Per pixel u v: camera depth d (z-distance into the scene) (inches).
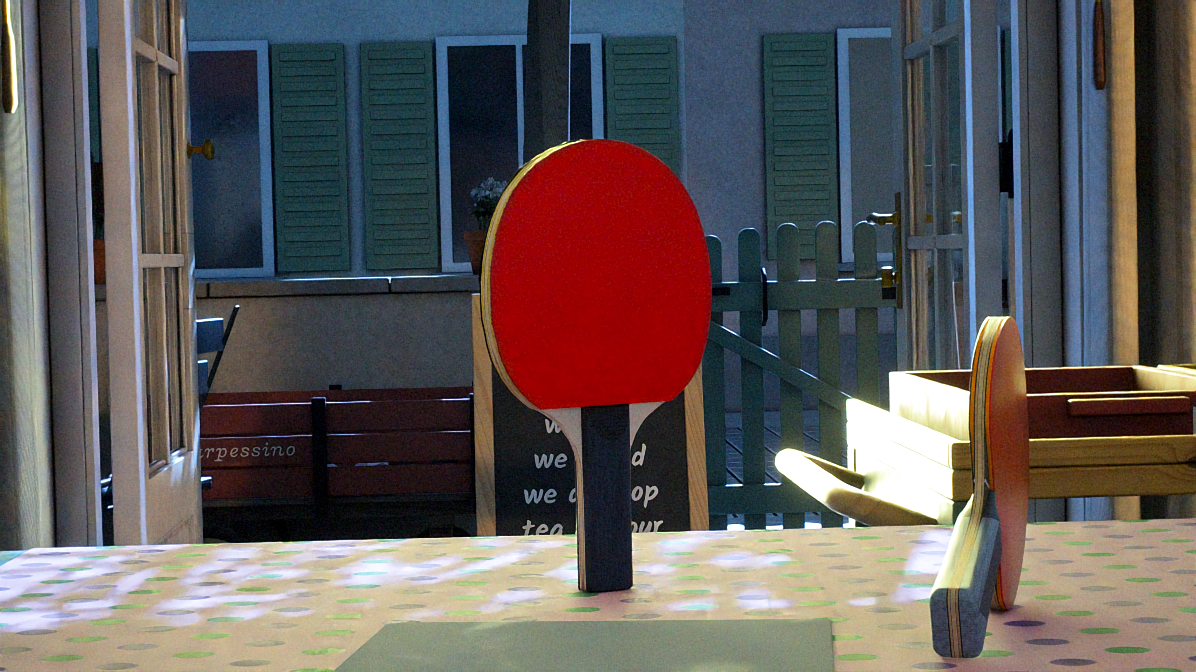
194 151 166.36
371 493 232.58
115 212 140.10
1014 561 47.55
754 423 264.42
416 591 51.50
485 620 47.15
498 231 49.11
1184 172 127.00
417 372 260.50
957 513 70.27
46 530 133.68
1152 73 131.50
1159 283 130.09
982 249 142.48
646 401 51.33
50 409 135.77
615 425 50.76
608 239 50.69
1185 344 127.40
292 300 259.60
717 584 51.46
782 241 263.82
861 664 41.13
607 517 50.59
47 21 134.97
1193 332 127.07
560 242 49.99
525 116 304.18
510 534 206.56
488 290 49.13
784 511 263.66
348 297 259.86
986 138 142.25
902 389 86.21
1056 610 46.66
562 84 302.38
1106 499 128.82
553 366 49.95
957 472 70.24
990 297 142.61
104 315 258.75
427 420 232.56
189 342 165.24
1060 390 88.98
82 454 135.96
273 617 48.23
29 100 131.96
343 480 232.41
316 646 44.46
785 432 264.61
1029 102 137.66
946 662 41.13
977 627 40.98
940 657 41.64
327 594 51.37
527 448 208.52
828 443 264.88
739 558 55.73
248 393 254.27
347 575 54.40
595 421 50.49
